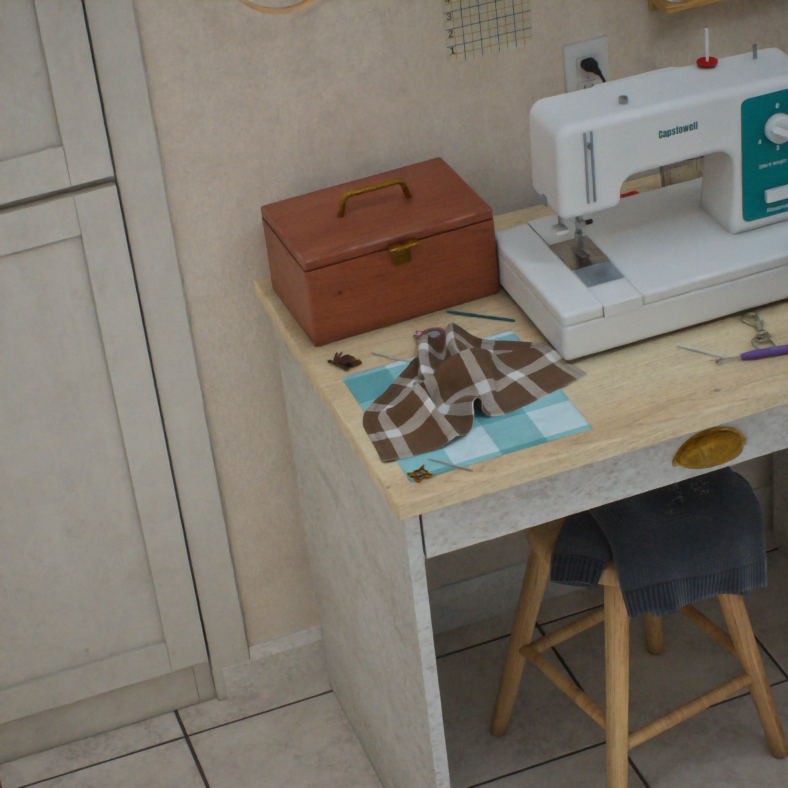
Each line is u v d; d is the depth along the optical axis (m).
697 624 3.104
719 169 2.757
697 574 2.801
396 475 2.520
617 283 2.697
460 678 3.331
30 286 2.857
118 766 3.236
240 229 2.941
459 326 2.738
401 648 2.739
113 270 2.880
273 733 3.265
